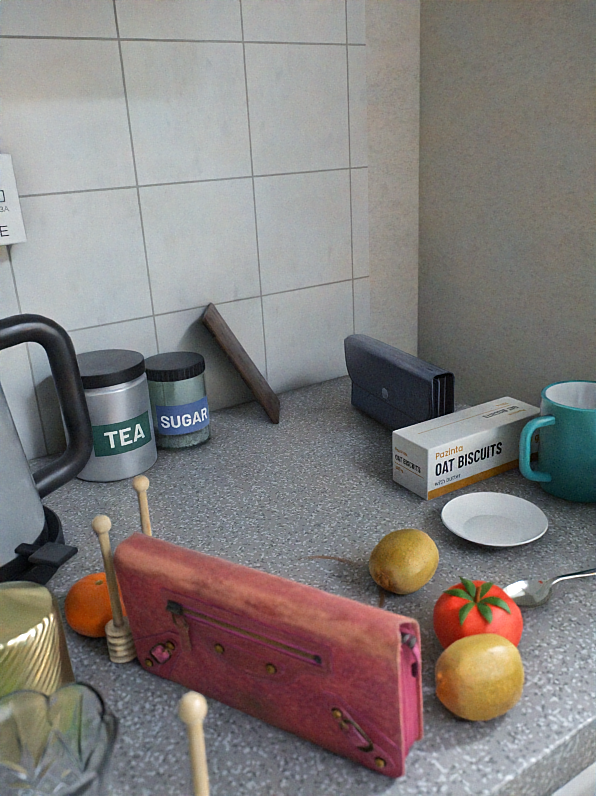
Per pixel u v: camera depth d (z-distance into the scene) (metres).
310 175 0.917
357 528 0.638
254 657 0.407
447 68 0.934
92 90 0.746
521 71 0.840
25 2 0.691
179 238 0.843
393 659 0.351
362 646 0.359
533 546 0.597
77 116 0.745
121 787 0.394
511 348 0.953
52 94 0.726
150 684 0.468
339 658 0.371
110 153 0.773
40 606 0.414
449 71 0.932
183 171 0.823
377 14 0.916
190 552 0.428
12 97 0.707
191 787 0.392
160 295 0.849
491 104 0.887
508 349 0.958
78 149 0.754
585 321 0.845
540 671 0.461
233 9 0.804
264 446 0.817
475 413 0.735
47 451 0.825
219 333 0.842
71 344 0.611
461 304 1.013
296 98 0.877
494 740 0.411
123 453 0.743
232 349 0.858
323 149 0.917
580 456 0.640
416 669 0.364
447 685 0.411
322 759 0.405
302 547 0.613
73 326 0.802
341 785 0.388
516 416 0.722
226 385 0.934
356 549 0.606
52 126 0.734
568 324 0.867
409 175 1.016
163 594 0.429
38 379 0.797
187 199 0.835
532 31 0.815
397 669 0.352
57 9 0.708
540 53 0.813
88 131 0.755
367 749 0.386
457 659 0.413
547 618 0.510
